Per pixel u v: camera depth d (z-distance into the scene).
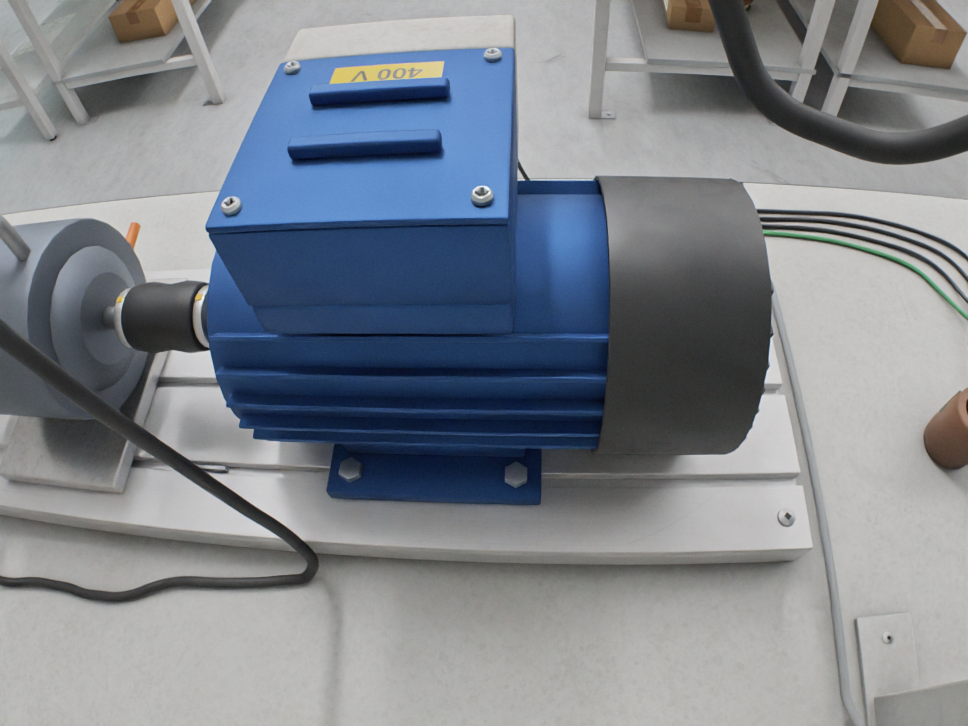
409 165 0.225
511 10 2.280
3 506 0.388
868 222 0.515
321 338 0.282
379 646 0.358
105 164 1.958
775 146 1.758
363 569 0.384
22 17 1.708
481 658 0.351
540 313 0.280
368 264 0.230
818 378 0.434
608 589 0.368
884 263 0.489
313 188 0.222
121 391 0.396
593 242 0.285
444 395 0.299
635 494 0.368
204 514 0.378
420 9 2.334
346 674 0.349
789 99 0.201
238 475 0.392
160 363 0.437
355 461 0.373
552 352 0.283
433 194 0.215
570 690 0.337
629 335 0.267
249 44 2.306
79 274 0.341
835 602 0.339
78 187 1.906
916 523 0.369
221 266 0.296
